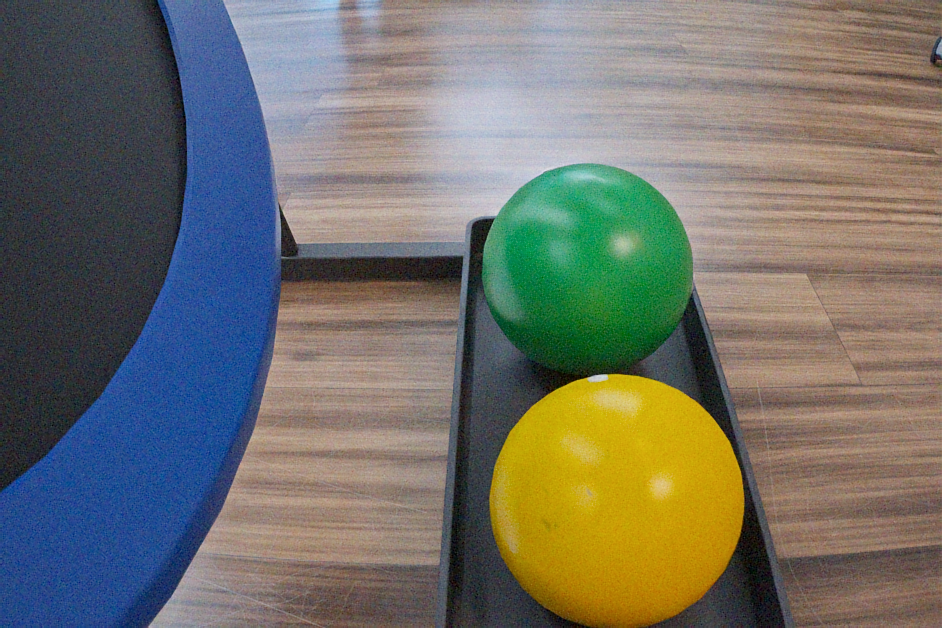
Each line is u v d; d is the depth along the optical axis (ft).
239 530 1.669
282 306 2.348
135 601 0.930
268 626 1.470
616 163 3.073
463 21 4.781
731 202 2.811
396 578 1.569
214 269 1.418
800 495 1.702
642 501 1.032
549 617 1.336
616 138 3.269
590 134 3.304
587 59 4.125
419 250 2.366
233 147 1.642
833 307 2.279
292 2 5.439
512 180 2.966
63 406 1.018
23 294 1.025
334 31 4.716
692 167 3.044
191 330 1.291
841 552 1.562
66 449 0.956
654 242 1.516
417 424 1.935
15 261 1.032
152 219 1.367
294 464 1.831
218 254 1.448
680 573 1.044
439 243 2.395
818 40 4.571
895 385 1.984
